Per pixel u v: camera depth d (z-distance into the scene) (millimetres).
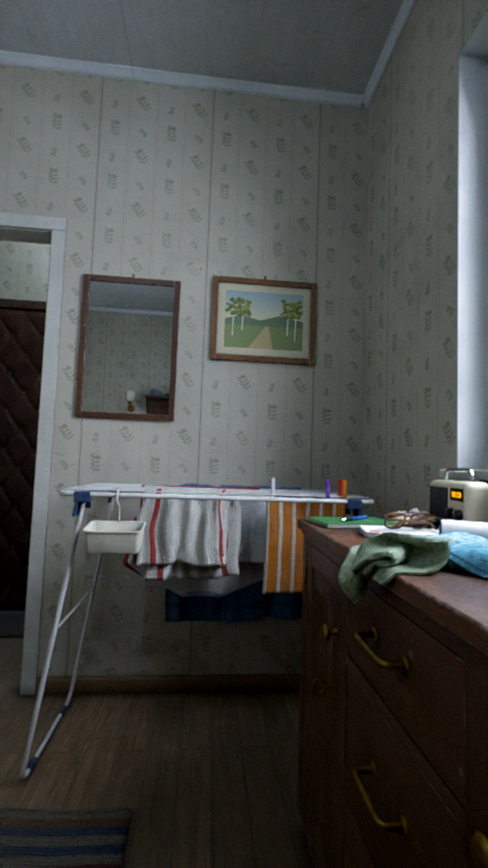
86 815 1222
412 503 1539
